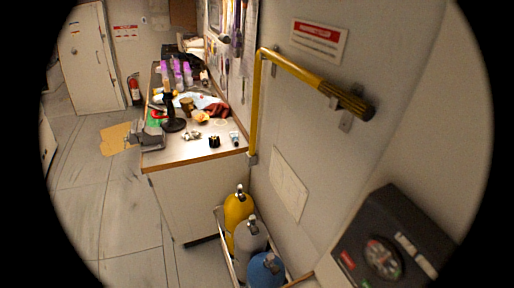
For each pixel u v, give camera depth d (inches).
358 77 16.46
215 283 49.44
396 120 13.96
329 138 21.06
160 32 108.95
